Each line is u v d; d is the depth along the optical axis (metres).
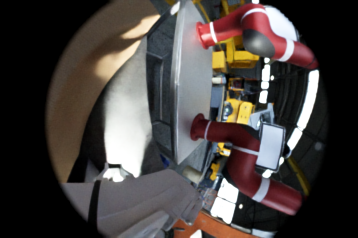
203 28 0.232
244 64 3.062
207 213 0.468
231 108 3.308
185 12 0.139
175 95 0.282
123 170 0.070
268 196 0.086
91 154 0.086
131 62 0.130
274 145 0.212
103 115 0.111
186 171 2.555
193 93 0.364
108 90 0.109
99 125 0.105
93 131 0.093
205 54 0.380
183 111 0.328
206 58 0.404
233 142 0.284
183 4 0.115
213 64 1.471
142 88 0.184
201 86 0.422
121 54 0.068
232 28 0.174
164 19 0.229
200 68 0.367
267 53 0.127
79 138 0.055
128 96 0.156
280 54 0.095
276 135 0.218
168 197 0.058
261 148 0.248
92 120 0.090
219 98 1.693
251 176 0.168
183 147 0.400
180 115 0.317
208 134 0.397
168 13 0.186
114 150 0.141
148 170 0.255
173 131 0.342
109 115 0.124
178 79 0.255
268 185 0.109
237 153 0.235
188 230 0.326
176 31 0.196
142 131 0.216
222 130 0.350
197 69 0.344
